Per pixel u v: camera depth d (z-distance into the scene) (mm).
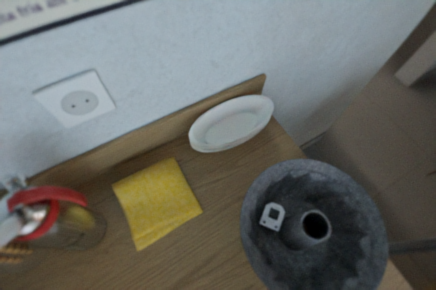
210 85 489
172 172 500
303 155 555
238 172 532
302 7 439
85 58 302
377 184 1475
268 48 489
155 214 476
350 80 945
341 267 414
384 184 1476
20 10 220
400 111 1748
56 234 333
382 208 1405
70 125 365
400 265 1260
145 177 487
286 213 491
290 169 448
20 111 313
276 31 457
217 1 335
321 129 1412
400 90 1845
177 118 498
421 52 1669
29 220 287
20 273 428
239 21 388
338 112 1288
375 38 735
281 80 634
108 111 384
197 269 440
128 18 290
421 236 1333
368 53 808
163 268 439
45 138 373
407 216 1385
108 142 458
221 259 449
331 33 571
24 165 396
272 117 603
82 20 257
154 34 326
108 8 261
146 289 423
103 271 434
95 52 303
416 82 1853
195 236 467
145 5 287
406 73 1828
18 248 406
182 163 539
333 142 1609
